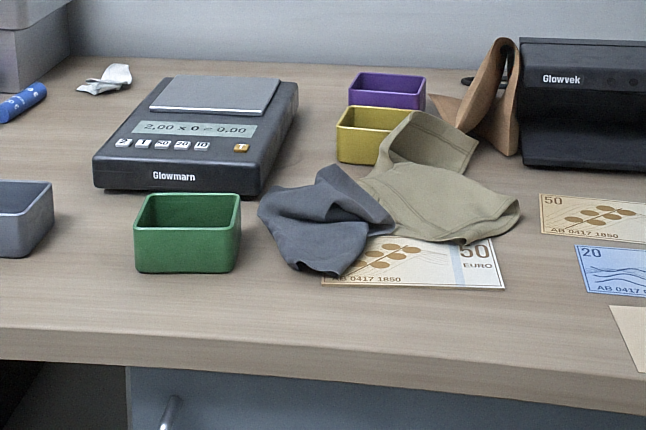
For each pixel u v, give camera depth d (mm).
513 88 982
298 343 695
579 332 708
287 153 1008
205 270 781
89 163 993
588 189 926
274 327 713
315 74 1248
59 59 1304
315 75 1244
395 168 925
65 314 736
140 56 1330
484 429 713
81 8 1323
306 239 817
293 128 1074
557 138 1001
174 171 901
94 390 1132
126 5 1312
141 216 799
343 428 731
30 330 723
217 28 1302
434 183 898
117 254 817
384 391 717
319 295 752
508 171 963
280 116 1003
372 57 1282
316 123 1087
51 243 838
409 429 723
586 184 936
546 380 673
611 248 820
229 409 741
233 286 766
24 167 987
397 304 740
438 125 955
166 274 785
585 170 966
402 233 837
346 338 699
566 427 703
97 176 915
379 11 1263
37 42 1235
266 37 1296
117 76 1223
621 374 665
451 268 784
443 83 1210
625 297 752
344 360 692
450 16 1251
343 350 690
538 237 837
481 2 1240
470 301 744
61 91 1199
